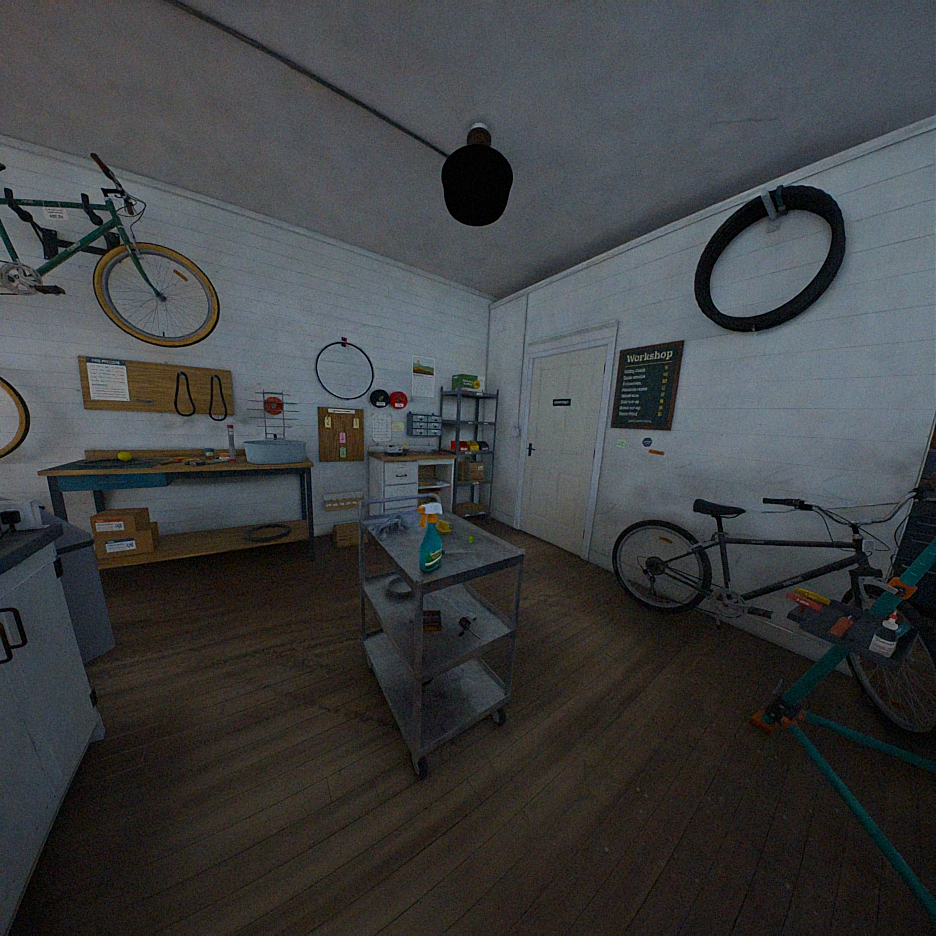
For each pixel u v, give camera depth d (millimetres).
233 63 1268
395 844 817
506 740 1149
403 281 3143
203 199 2150
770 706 1174
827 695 1351
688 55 1160
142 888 655
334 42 1194
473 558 1059
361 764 1031
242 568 2333
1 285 1517
